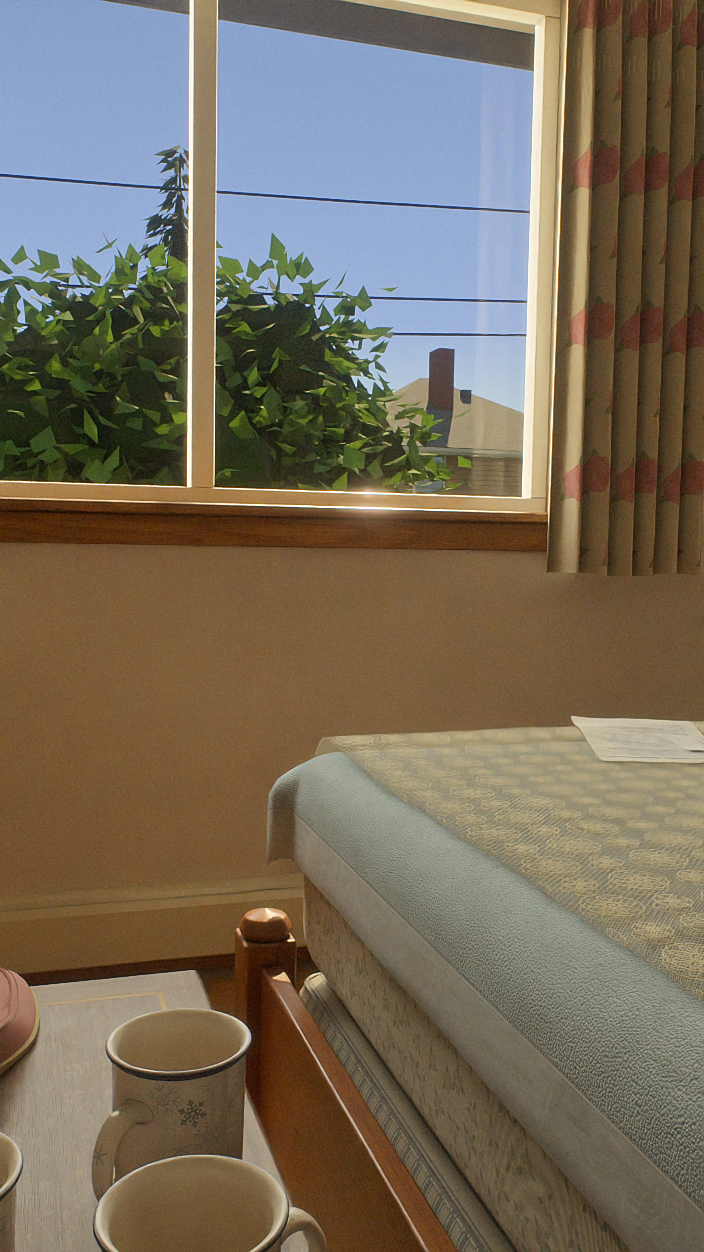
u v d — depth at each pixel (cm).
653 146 227.8
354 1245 86.1
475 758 118.0
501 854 80.2
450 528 228.7
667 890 72.3
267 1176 50.0
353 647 225.6
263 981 117.6
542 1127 61.6
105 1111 73.8
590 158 220.0
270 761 222.2
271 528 217.1
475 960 71.0
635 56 224.1
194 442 223.4
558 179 242.0
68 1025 86.8
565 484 227.8
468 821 87.7
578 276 223.2
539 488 247.7
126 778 213.6
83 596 208.4
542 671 239.3
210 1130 60.9
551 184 242.8
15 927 203.1
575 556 226.1
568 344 226.1
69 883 211.8
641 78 223.0
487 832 84.4
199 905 213.4
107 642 210.4
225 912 215.1
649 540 231.3
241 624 218.1
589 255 221.8
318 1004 116.1
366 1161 82.9
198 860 219.2
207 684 217.0
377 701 228.2
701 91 231.1
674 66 229.6
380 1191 79.7
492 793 98.5
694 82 226.1
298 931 220.0
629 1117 53.1
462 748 118.9
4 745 206.2
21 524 202.7
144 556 211.3
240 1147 63.4
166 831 216.8
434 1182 83.9
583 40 220.5
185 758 216.8
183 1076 59.6
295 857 116.1
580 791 102.3
